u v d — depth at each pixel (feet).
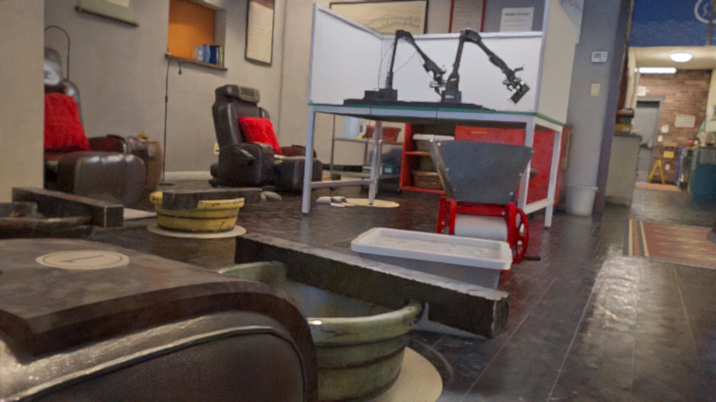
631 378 4.509
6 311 0.736
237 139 16.797
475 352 4.795
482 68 13.802
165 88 17.349
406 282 3.998
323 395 3.515
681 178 41.216
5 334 0.738
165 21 17.051
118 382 0.760
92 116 15.221
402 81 14.778
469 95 13.991
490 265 4.900
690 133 46.758
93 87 15.147
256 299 1.057
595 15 17.416
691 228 15.653
